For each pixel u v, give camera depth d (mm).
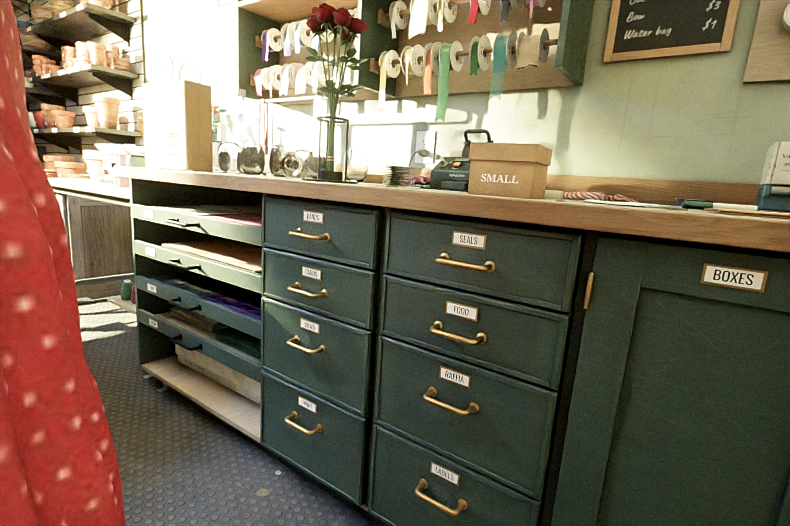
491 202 749
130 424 1533
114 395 1716
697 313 627
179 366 1783
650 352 668
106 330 2366
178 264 1418
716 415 628
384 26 1577
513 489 829
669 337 651
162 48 2665
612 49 1249
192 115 1478
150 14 2698
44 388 354
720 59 1122
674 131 1198
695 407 642
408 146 1710
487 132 1184
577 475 750
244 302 1462
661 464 678
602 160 1312
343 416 1077
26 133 376
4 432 294
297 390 1165
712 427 633
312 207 1052
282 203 1112
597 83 1295
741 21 1090
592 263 711
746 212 648
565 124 1361
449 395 885
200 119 1505
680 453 661
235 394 1592
